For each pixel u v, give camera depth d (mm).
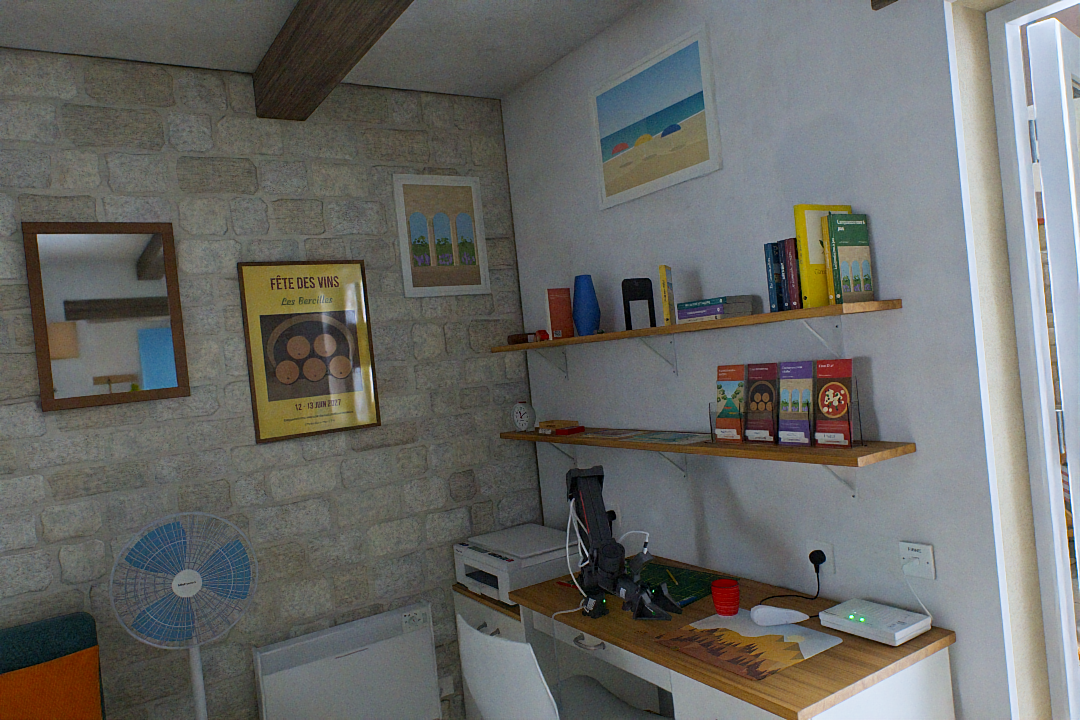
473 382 3110
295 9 2219
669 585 2284
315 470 2752
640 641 1889
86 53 2406
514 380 3220
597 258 2775
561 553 2741
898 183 1791
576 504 2091
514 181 3199
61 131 2387
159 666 2460
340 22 2033
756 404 2065
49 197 2355
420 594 2946
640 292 2458
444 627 2990
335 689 2651
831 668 1635
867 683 1580
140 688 2427
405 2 1959
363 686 2704
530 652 1802
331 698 2643
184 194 2568
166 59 2509
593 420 2886
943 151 1696
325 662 2637
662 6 2383
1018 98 1758
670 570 2431
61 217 2367
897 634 1699
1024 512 1752
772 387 2023
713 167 2243
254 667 2567
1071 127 1775
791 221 2052
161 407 2491
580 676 2369
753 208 2156
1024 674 1720
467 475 3072
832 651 1719
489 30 2540
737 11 2140
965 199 1677
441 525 3006
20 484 2279
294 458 2719
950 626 1783
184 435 2535
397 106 2980
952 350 1720
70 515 2347
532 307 3171
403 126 3002
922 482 1809
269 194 2715
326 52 2214
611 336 2385
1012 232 1753
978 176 1711
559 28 2580
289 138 2761
